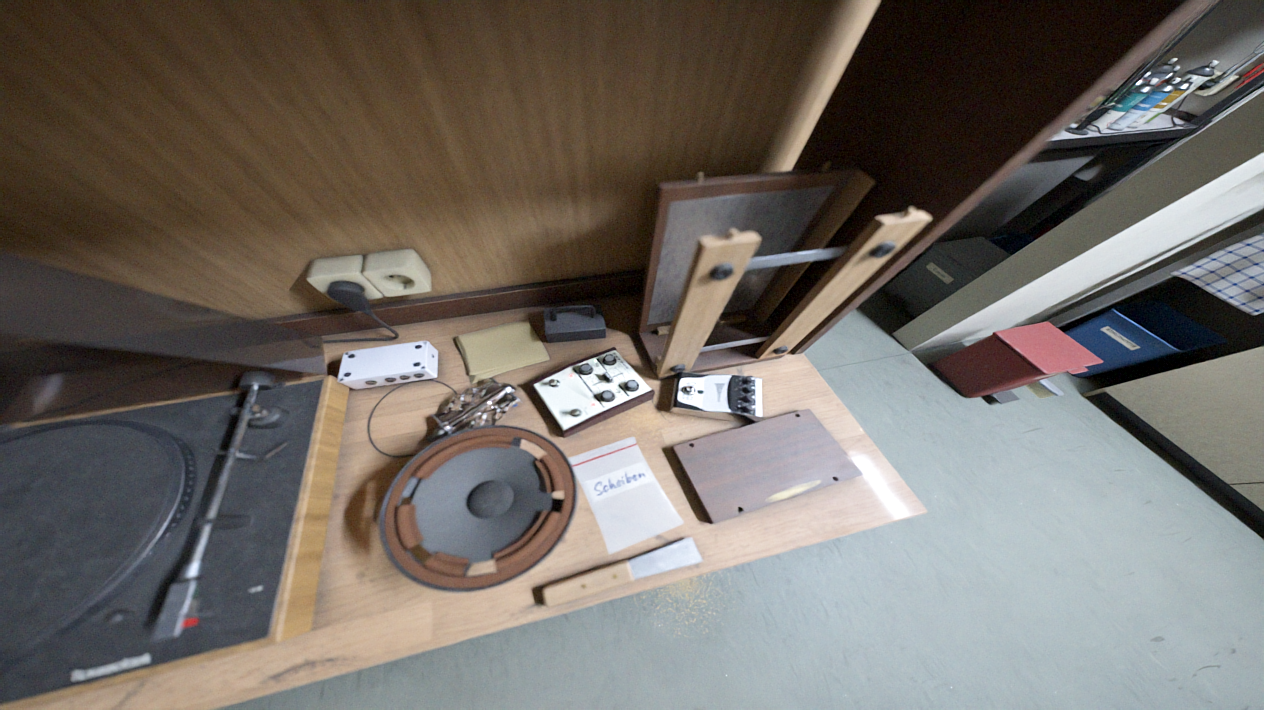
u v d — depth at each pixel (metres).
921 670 0.919
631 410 0.553
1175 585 1.049
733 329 0.639
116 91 0.301
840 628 0.968
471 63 0.336
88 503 0.378
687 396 0.536
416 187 0.435
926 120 0.335
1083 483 1.228
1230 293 1.010
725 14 0.344
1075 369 1.172
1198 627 0.989
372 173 0.408
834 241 0.475
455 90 0.353
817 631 0.963
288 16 0.283
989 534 1.121
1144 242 1.011
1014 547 1.100
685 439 0.526
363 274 0.485
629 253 0.630
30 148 0.322
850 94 0.399
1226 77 1.048
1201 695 0.903
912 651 0.942
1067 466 1.264
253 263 0.482
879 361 1.530
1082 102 0.247
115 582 0.339
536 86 0.365
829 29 0.376
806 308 0.455
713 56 0.375
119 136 0.328
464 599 0.402
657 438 0.526
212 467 0.425
